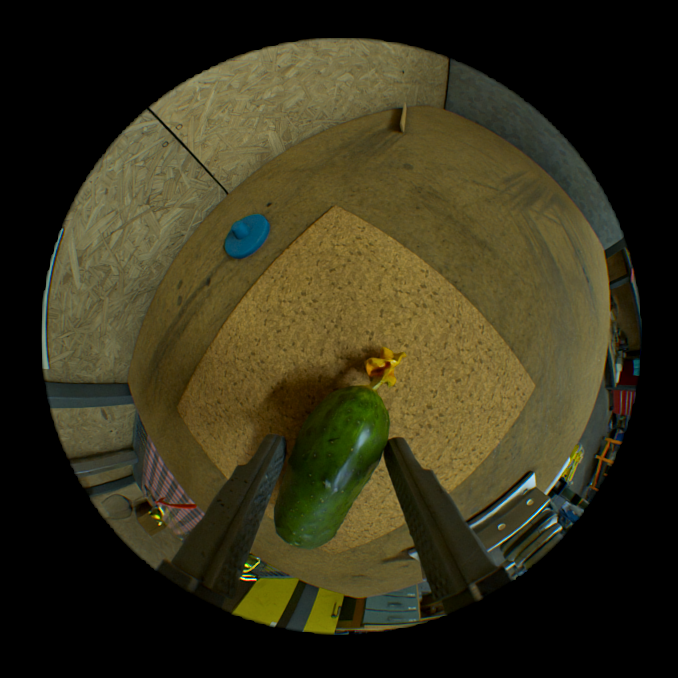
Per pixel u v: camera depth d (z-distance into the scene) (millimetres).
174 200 119
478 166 128
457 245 124
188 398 141
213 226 167
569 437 75
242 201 164
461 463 101
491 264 118
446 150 137
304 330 129
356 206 140
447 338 115
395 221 133
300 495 72
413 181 136
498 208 120
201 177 125
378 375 105
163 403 153
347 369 122
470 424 105
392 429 114
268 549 113
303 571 101
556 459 75
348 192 143
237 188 171
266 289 137
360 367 121
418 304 120
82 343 70
